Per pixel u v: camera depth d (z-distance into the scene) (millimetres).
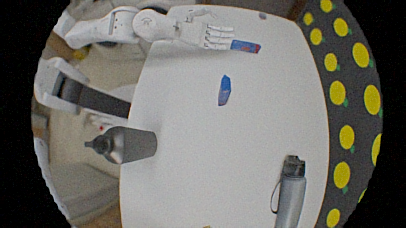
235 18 446
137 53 1214
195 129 325
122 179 287
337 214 146
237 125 327
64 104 272
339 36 214
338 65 257
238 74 368
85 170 779
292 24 455
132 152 199
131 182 286
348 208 112
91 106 412
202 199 277
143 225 249
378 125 91
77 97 341
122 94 760
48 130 997
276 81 362
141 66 1260
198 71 372
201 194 281
